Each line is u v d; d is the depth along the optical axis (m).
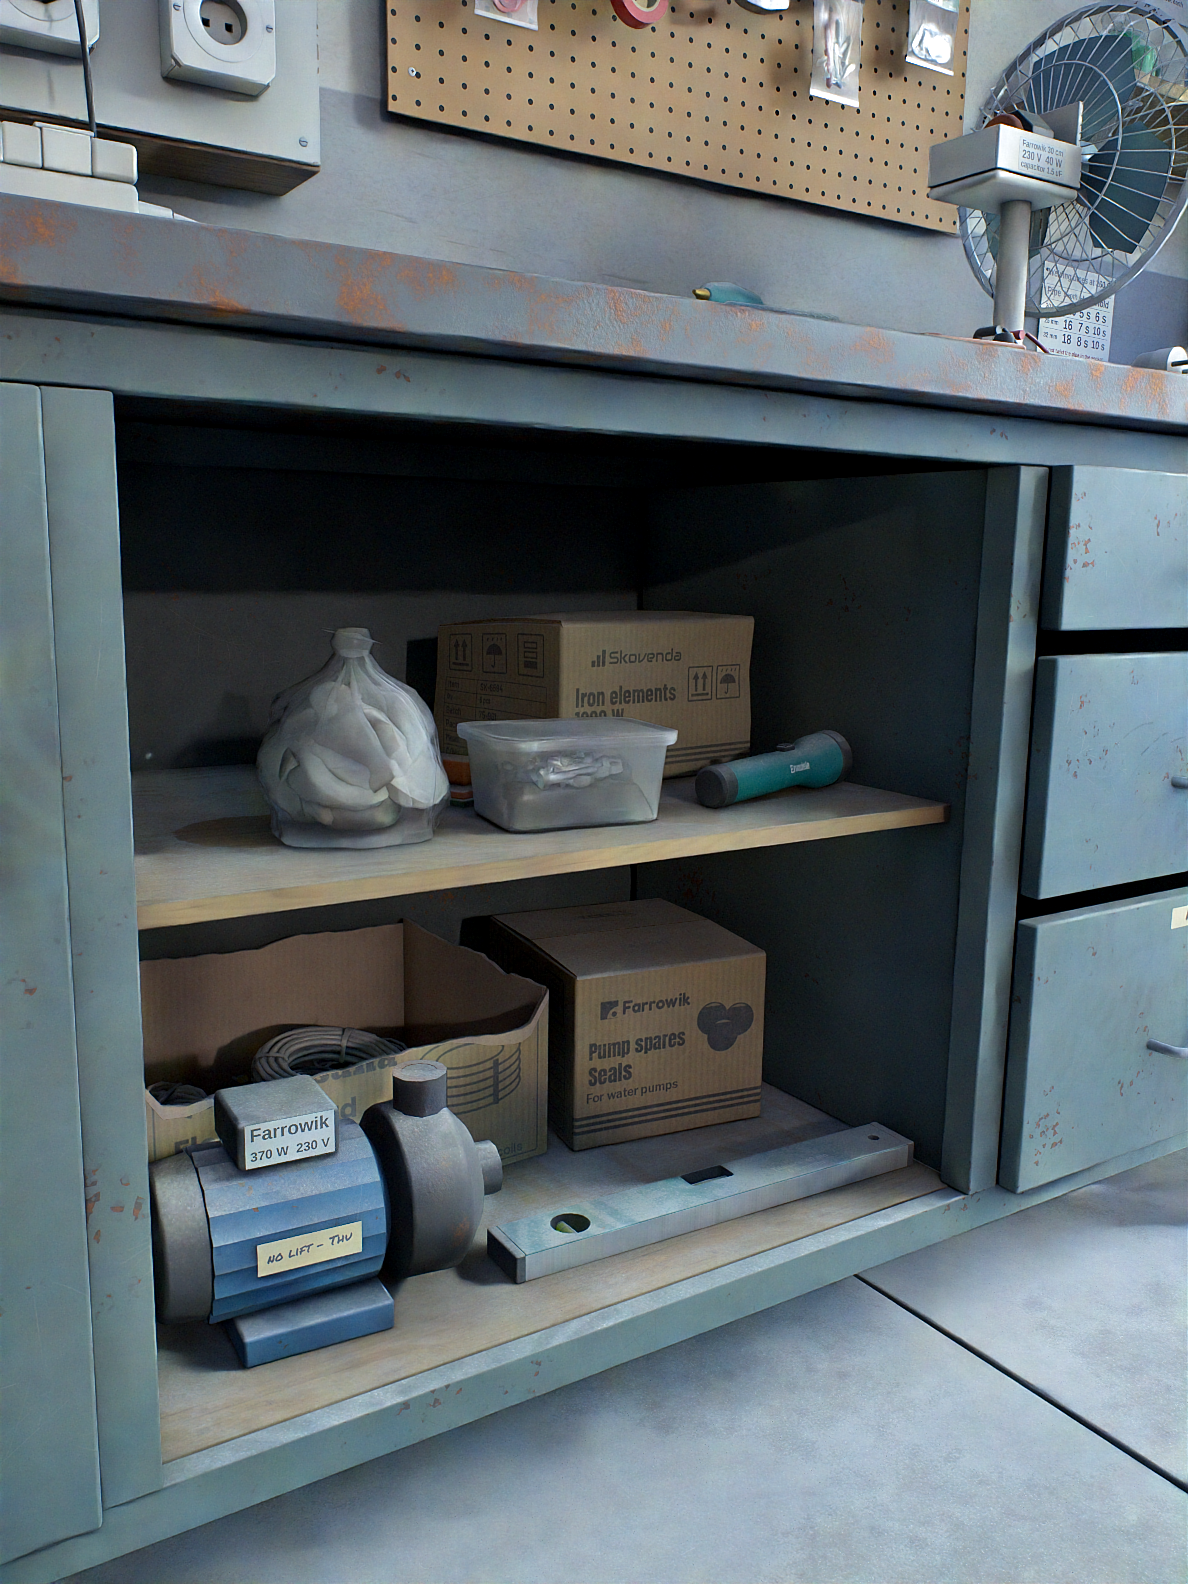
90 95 0.933
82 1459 0.697
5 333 0.616
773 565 1.276
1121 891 1.526
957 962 1.099
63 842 0.644
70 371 0.633
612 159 1.407
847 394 0.904
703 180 1.501
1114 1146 1.184
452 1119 0.936
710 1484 1.011
